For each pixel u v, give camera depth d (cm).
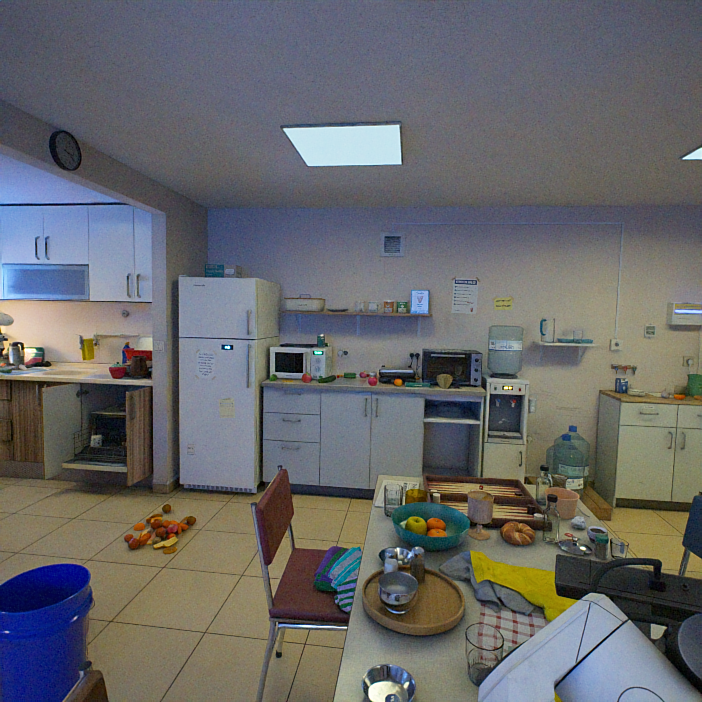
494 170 289.0
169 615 215.9
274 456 359.5
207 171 304.3
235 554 271.8
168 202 347.4
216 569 255.4
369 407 347.1
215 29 150.7
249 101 201.9
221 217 413.0
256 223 409.3
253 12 141.7
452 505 167.8
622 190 326.6
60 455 357.6
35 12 143.8
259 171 301.9
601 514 328.9
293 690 174.4
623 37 149.9
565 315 381.1
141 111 214.3
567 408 385.9
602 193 335.6
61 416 357.1
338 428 351.3
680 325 370.2
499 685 24.9
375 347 403.2
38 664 152.1
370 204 385.4
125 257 398.7
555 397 386.5
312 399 352.4
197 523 310.4
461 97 193.8
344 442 351.5
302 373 368.2
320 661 189.4
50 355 444.2
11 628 149.0
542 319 368.5
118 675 179.6
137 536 290.6
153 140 250.7
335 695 83.8
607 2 133.6
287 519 174.9
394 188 335.2
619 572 41.3
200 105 206.8
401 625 98.5
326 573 160.3
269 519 153.1
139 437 346.3
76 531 295.1
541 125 220.0
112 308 432.6
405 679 86.3
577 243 376.0
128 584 239.5
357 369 406.6
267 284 370.6
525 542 140.2
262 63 170.8
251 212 409.2
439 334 395.3
